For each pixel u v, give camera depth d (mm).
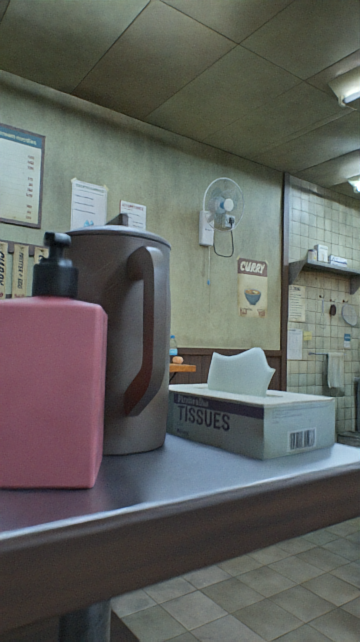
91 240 410
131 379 404
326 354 3616
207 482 328
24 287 2275
